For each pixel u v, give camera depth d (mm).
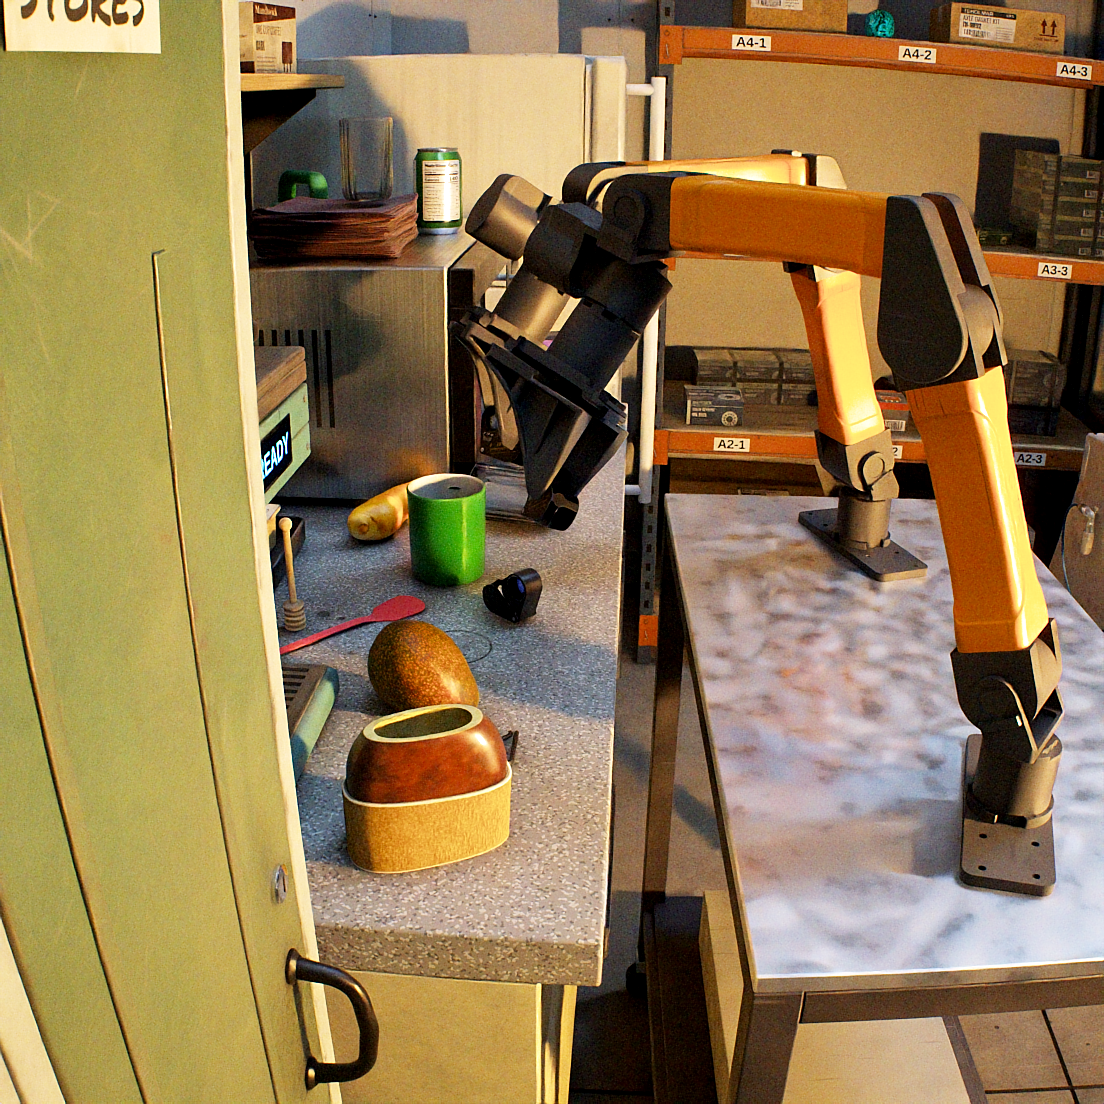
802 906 749
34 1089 308
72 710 345
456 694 892
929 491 3075
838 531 1326
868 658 1081
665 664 1562
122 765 384
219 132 447
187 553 439
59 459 332
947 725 966
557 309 1073
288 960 588
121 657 383
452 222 1482
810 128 2838
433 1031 719
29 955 312
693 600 1199
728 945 1494
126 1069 377
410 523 1145
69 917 339
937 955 698
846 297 1175
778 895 761
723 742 944
